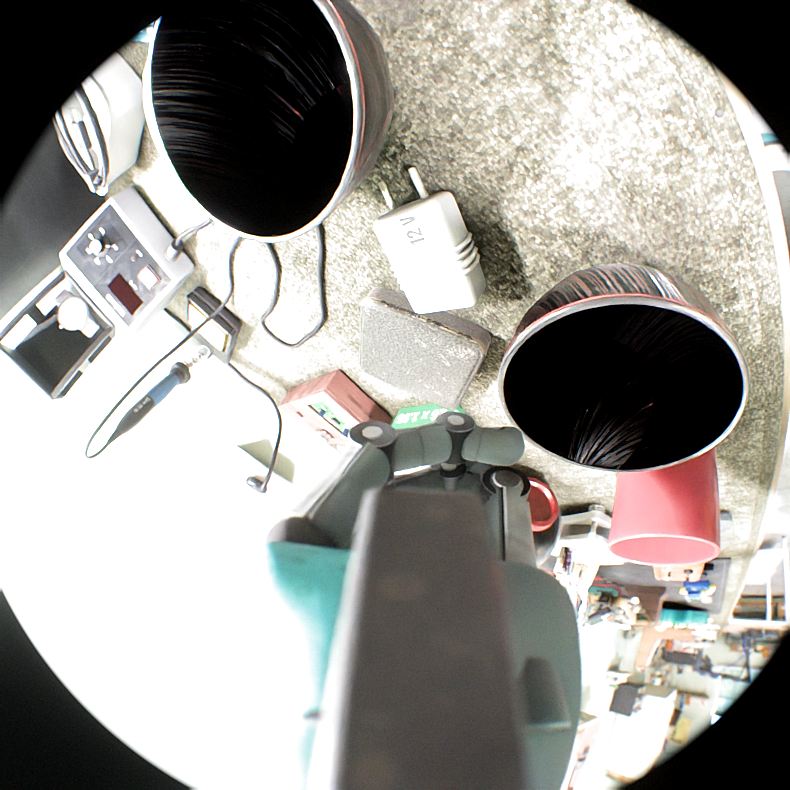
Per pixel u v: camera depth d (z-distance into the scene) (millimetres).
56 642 198
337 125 115
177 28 54
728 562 310
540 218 133
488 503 95
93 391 332
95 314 250
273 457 405
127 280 230
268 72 95
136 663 261
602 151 93
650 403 153
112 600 275
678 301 75
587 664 987
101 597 266
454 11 68
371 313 214
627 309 132
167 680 278
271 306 282
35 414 264
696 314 72
